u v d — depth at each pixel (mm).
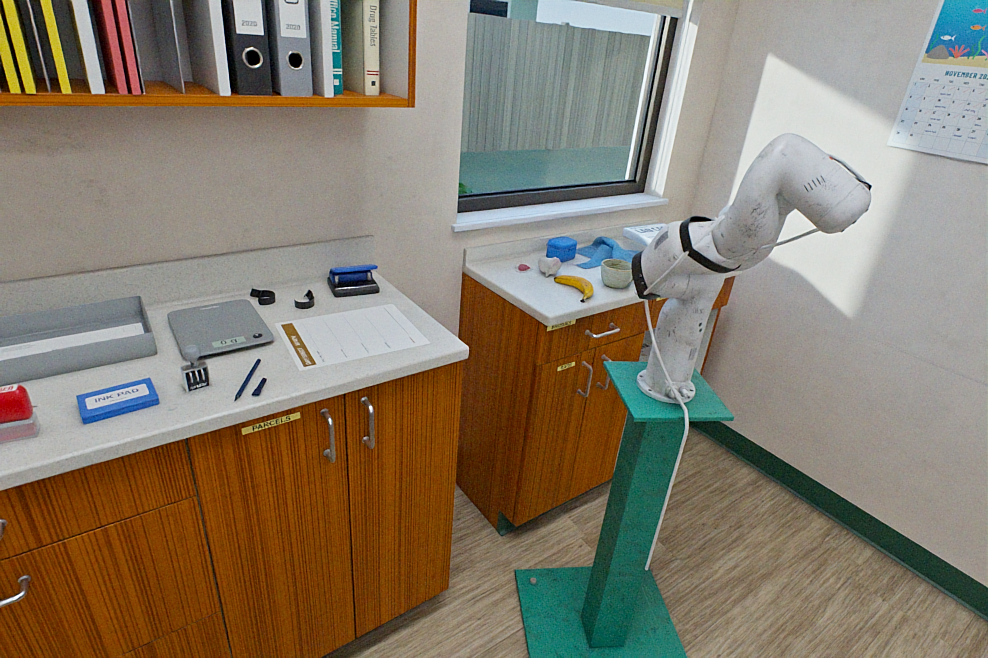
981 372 1651
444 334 1264
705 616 1689
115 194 1148
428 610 1633
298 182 1357
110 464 888
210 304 1260
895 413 1864
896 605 1777
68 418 901
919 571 1893
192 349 962
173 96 931
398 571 1424
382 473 1250
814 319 2022
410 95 1172
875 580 1860
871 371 1900
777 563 1893
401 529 1364
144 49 1075
